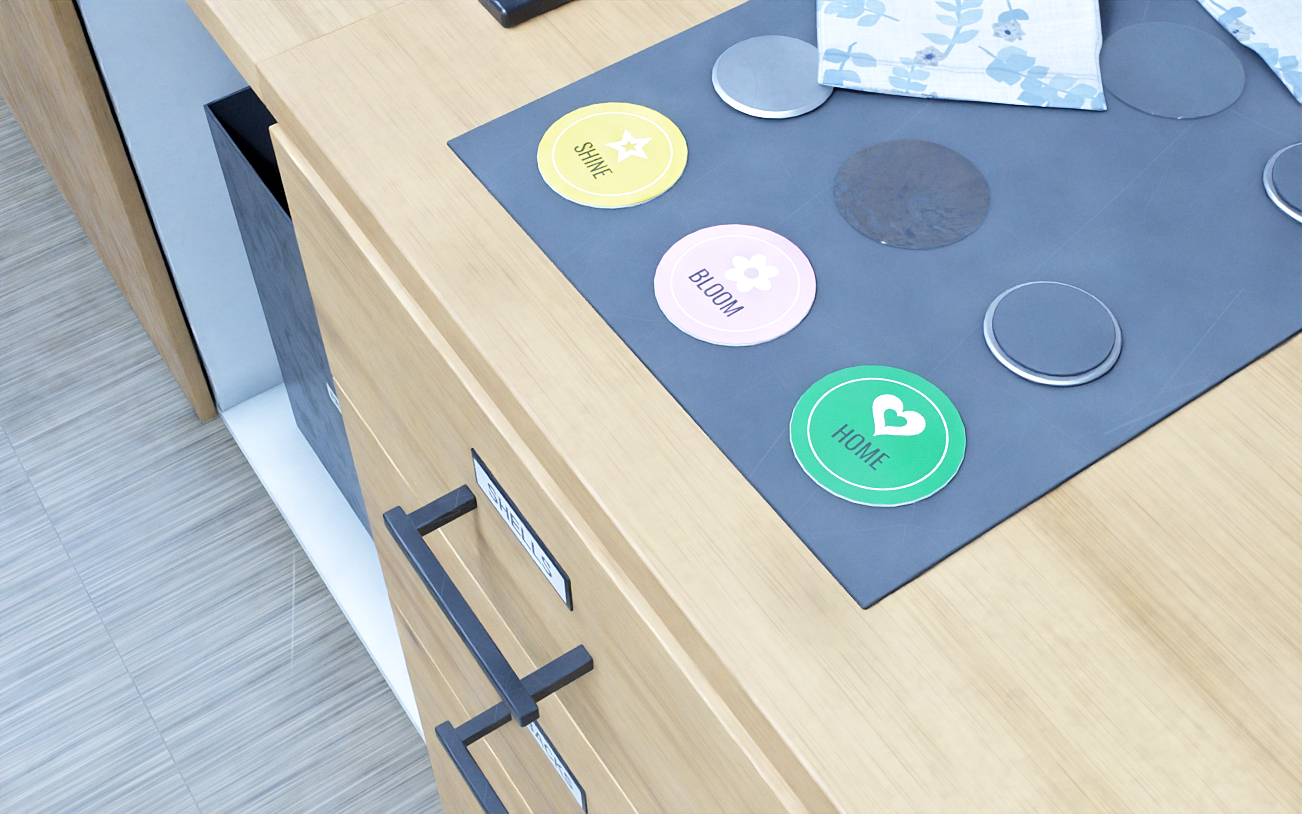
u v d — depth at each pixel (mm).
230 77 1399
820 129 737
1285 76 746
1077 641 574
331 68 778
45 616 1652
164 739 1563
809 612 585
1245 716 554
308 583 1668
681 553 602
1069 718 556
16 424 1808
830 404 637
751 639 578
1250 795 537
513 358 662
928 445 624
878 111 744
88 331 1890
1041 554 597
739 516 611
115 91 1344
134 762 1549
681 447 632
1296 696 559
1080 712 557
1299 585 586
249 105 1352
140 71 1344
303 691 1591
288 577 1673
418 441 821
